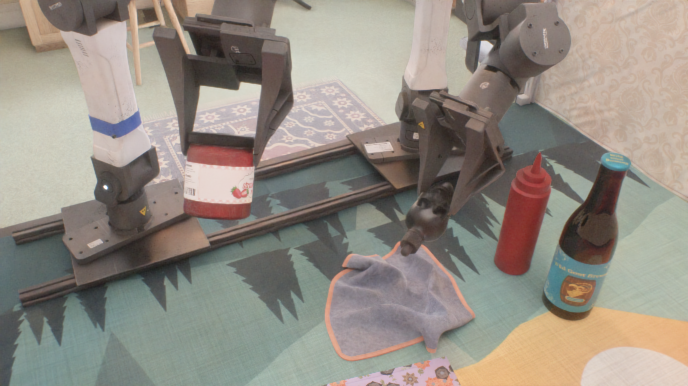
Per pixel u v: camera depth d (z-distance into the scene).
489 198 1.086
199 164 0.560
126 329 0.839
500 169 0.711
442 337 0.836
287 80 0.571
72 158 2.577
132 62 3.316
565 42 0.630
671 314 0.875
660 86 1.076
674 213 1.059
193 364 0.794
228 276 0.922
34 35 3.291
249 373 0.785
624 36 1.112
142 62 3.318
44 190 2.398
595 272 0.802
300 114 2.886
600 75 1.185
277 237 0.994
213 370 0.787
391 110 2.940
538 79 1.331
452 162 1.128
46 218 1.029
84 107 2.920
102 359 0.799
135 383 0.770
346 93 3.058
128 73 0.801
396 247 0.965
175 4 3.906
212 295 0.891
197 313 0.863
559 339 0.836
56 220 0.990
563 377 0.787
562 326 0.854
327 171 1.144
